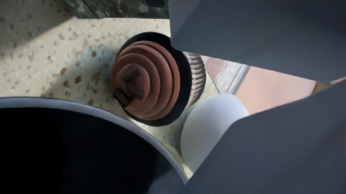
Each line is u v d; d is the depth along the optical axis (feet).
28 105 0.182
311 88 9.694
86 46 0.854
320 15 0.253
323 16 0.254
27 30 0.737
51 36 0.782
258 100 7.545
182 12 0.258
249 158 0.168
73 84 0.846
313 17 0.253
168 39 0.823
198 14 0.243
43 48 0.773
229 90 6.659
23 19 0.725
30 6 0.731
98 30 0.873
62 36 0.803
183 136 1.086
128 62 0.806
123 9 0.656
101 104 0.917
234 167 0.181
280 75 8.132
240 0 0.228
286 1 0.235
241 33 0.271
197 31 0.266
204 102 1.096
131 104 0.807
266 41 0.285
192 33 0.268
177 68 0.811
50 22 0.774
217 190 0.198
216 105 1.061
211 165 0.205
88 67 0.870
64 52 0.814
